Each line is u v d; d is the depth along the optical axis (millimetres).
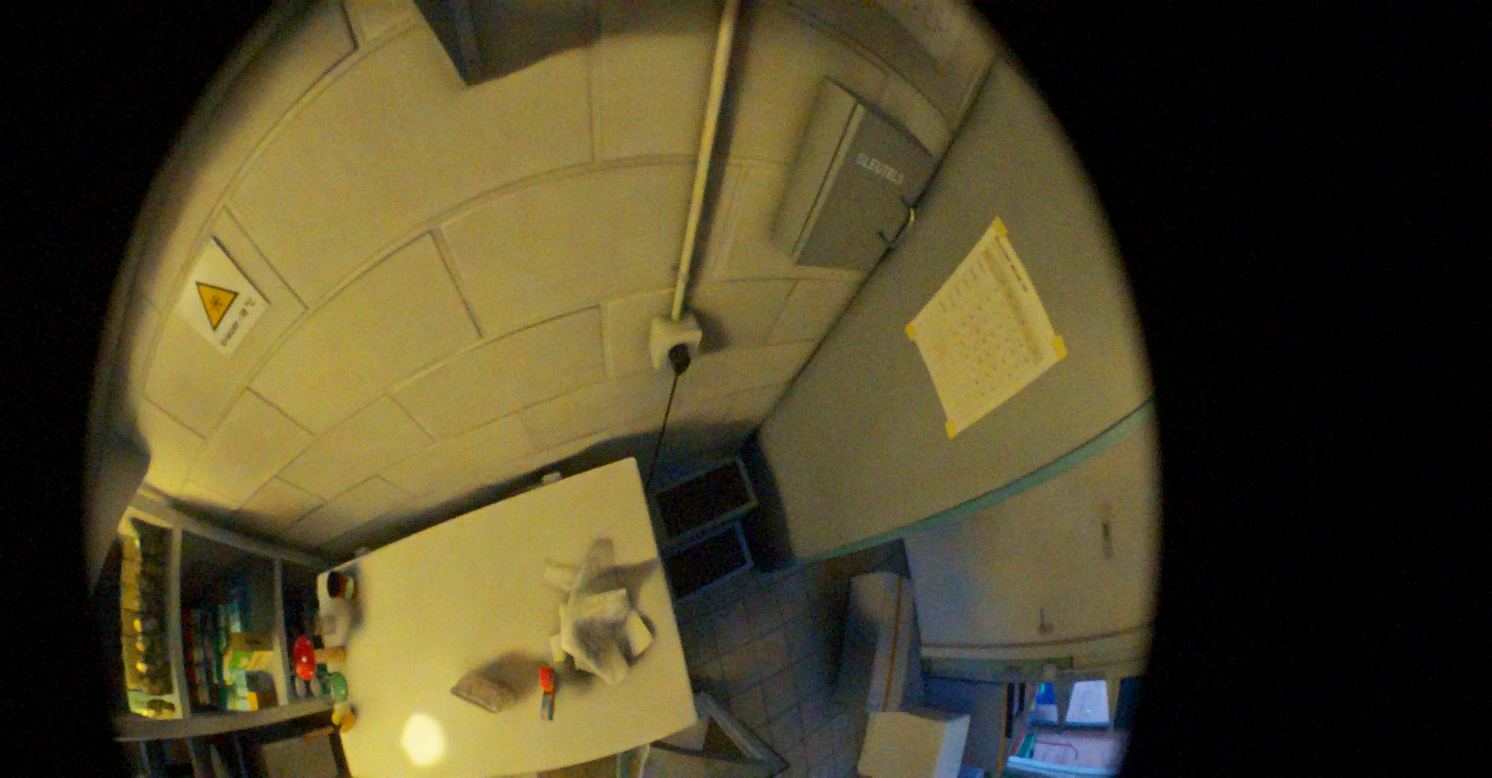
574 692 661
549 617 692
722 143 251
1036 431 175
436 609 688
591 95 186
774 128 227
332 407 381
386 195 189
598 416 773
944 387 372
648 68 166
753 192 317
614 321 503
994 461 282
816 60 130
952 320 307
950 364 343
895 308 438
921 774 819
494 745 628
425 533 725
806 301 552
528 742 634
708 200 327
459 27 82
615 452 1003
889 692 1142
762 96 190
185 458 168
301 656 470
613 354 581
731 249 411
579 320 478
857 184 224
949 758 733
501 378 534
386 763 594
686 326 516
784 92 180
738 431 1169
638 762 1379
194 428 165
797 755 1367
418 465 661
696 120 224
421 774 598
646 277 435
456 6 63
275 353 232
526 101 174
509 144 208
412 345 380
